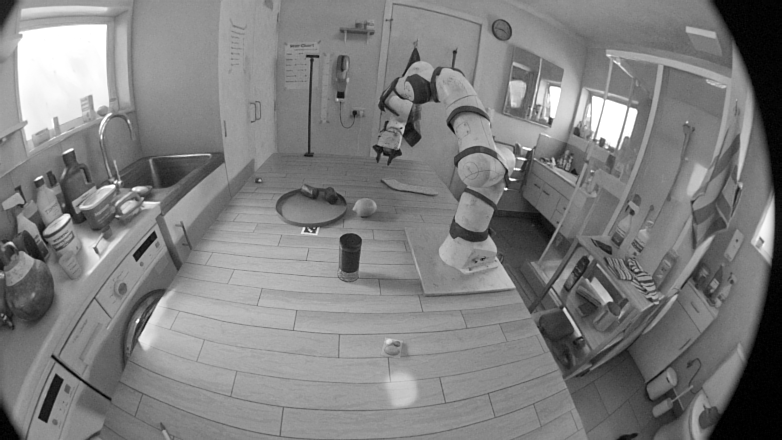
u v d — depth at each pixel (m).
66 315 0.231
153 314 0.455
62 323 0.212
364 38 1.655
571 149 2.088
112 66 0.688
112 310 0.416
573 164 2.077
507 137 2.151
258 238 0.794
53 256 0.320
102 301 0.382
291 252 0.754
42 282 0.191
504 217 2.667
